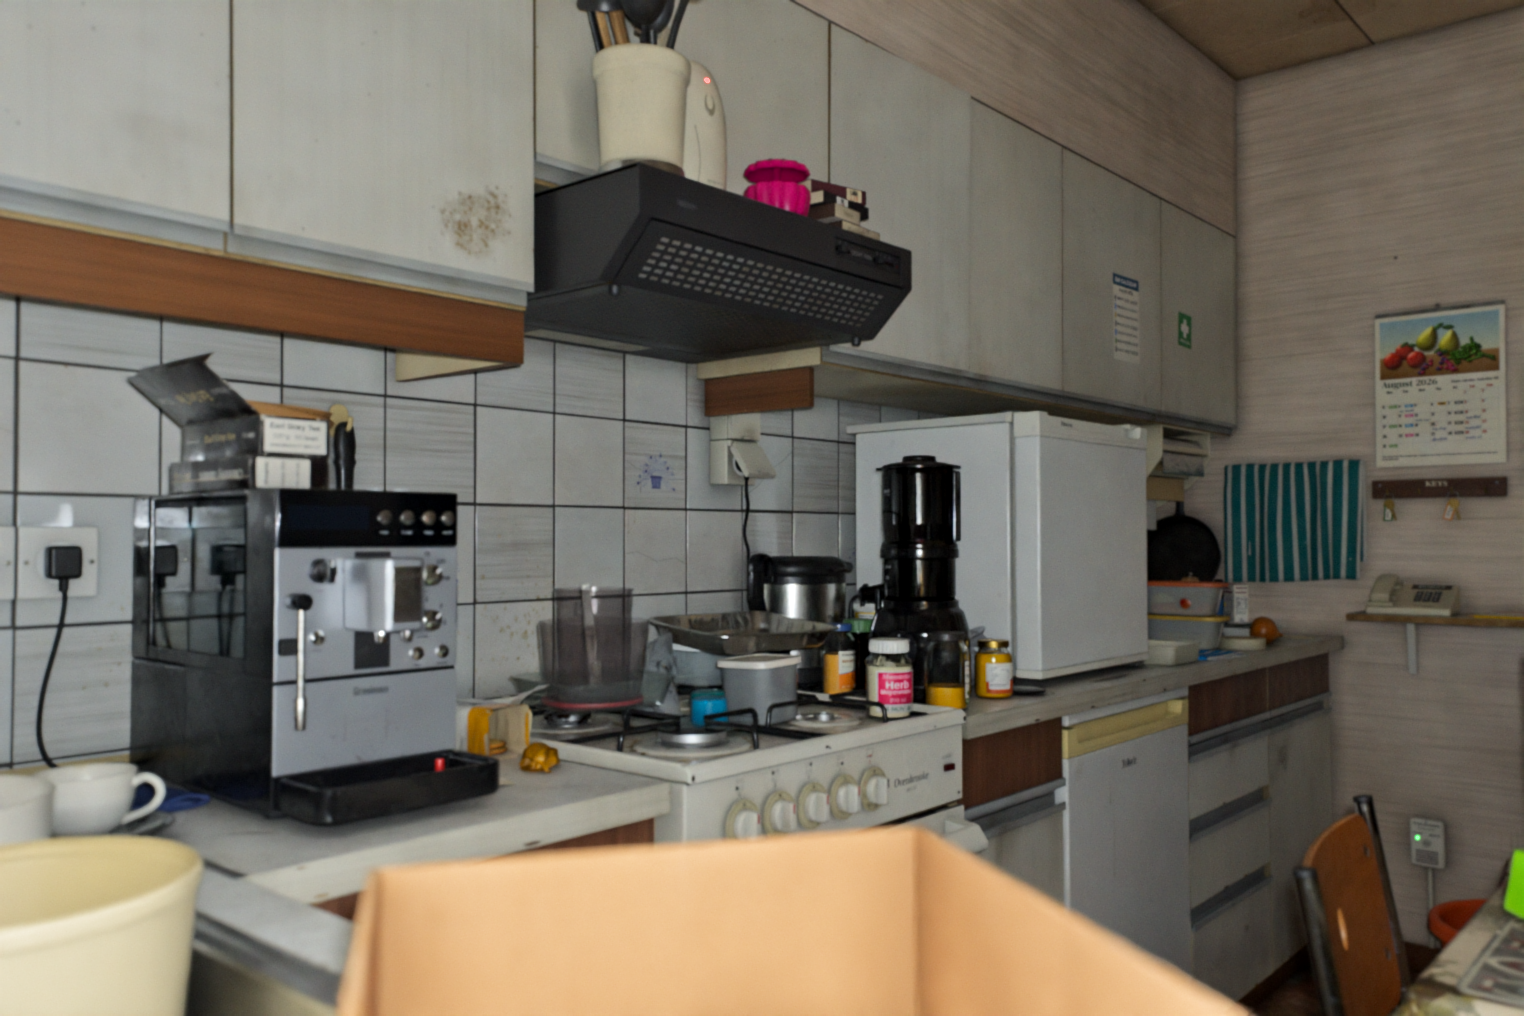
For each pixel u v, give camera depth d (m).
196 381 1.209
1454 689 3.122
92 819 1.030
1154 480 3.240
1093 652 2.302
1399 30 3.181
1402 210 3.223
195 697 1.254
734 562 2.296
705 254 1.559
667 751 1.489
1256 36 3.206
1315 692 3.165
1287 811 2.974
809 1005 0.564
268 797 1.136
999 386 2.479
